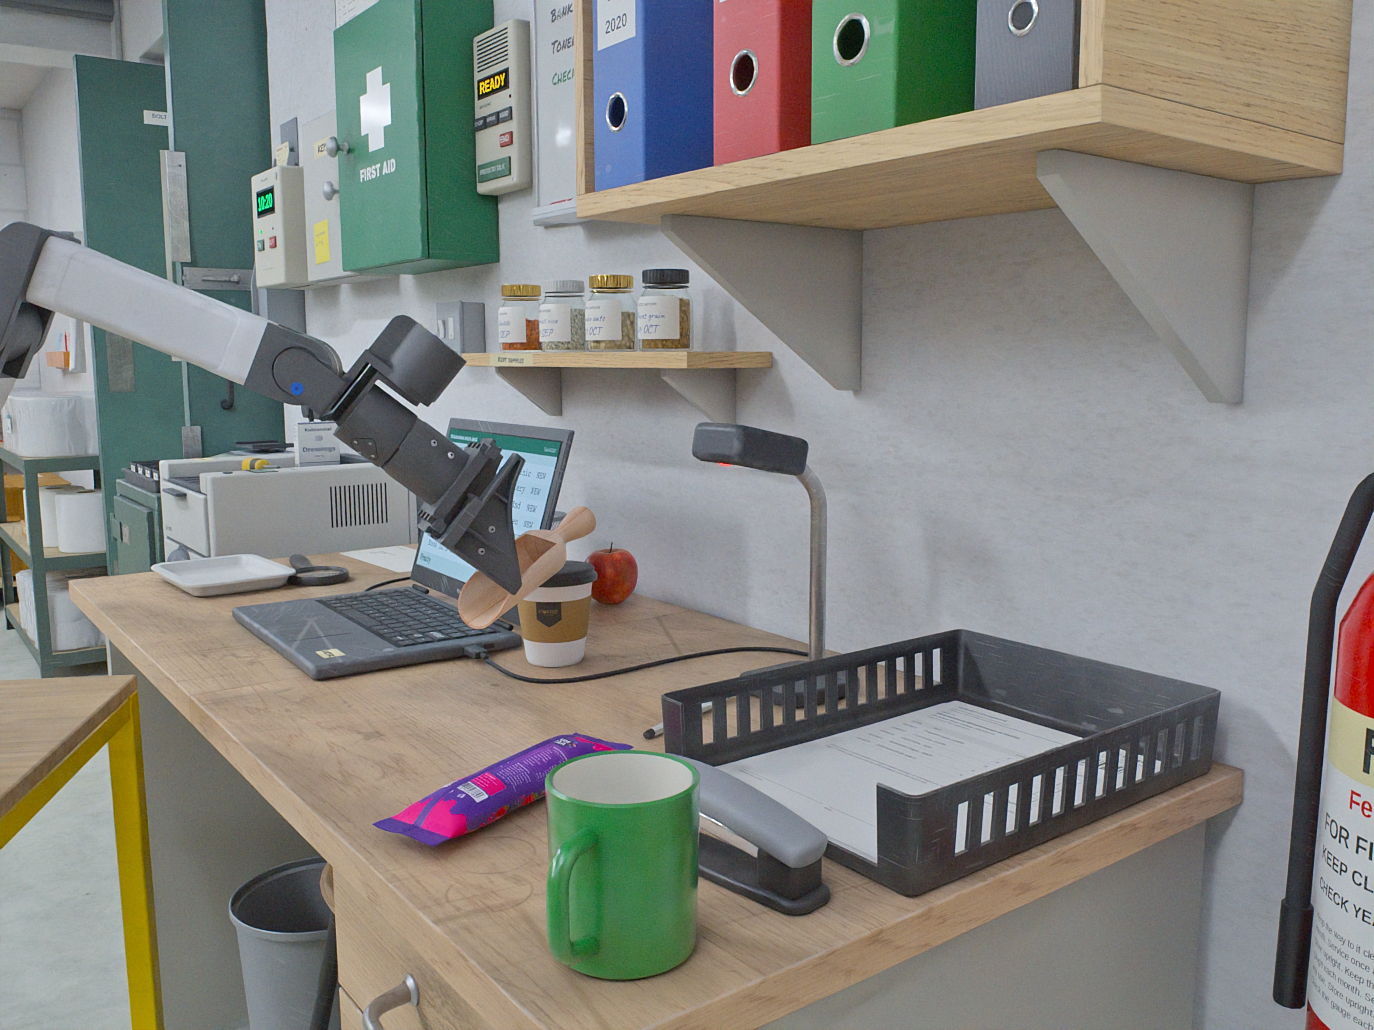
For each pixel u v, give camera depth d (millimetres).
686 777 617
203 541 1832
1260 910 874
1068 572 989
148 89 3507
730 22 843
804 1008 620
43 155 5211
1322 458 810
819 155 781
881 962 636
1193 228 786
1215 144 679
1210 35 664
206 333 929
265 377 934
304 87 2393
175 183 2527
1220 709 887
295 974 1557
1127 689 917
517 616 1247
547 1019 545
